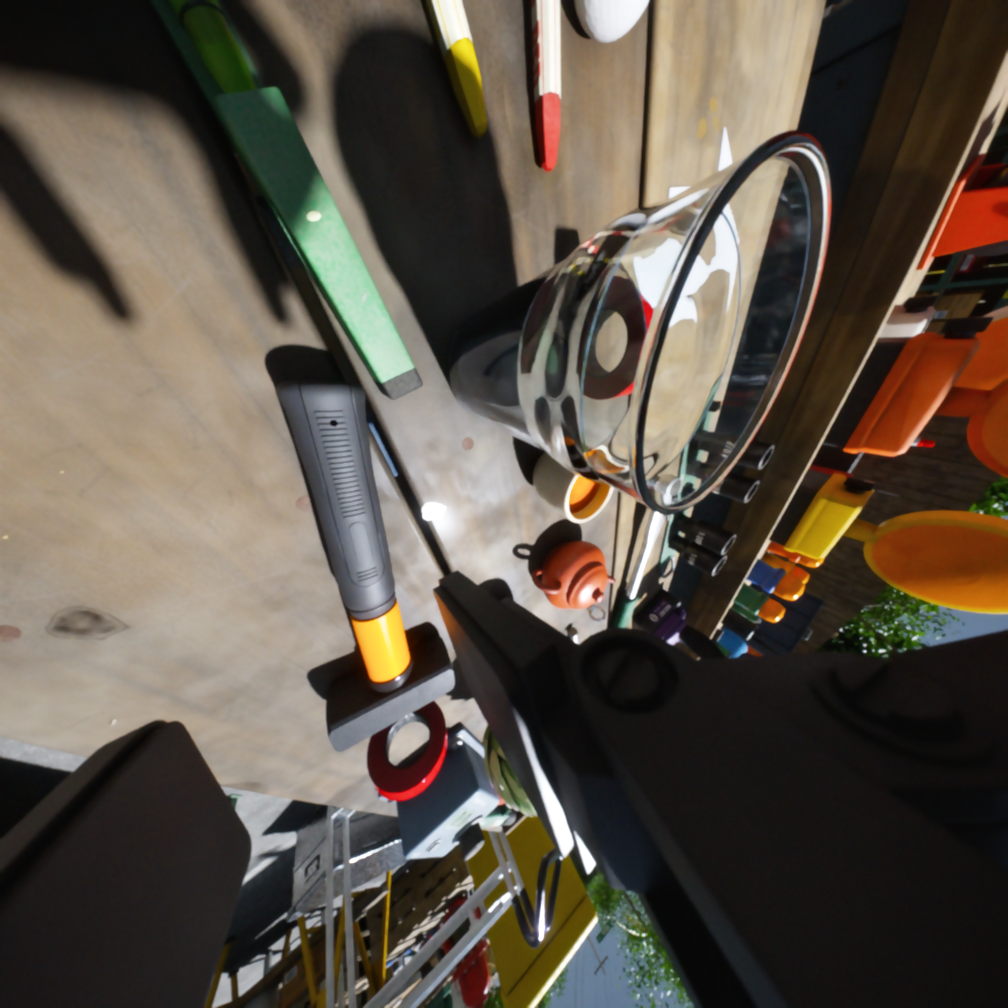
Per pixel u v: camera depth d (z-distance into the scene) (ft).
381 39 0.313
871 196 0.866
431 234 0.427
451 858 9.439
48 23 0.206
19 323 0.266
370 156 0.354
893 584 1.529
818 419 1.236
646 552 1.310
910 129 0.752
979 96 0.642
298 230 0.265
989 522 1.152
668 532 1.567
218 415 0.384
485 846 7.123
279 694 0.637
